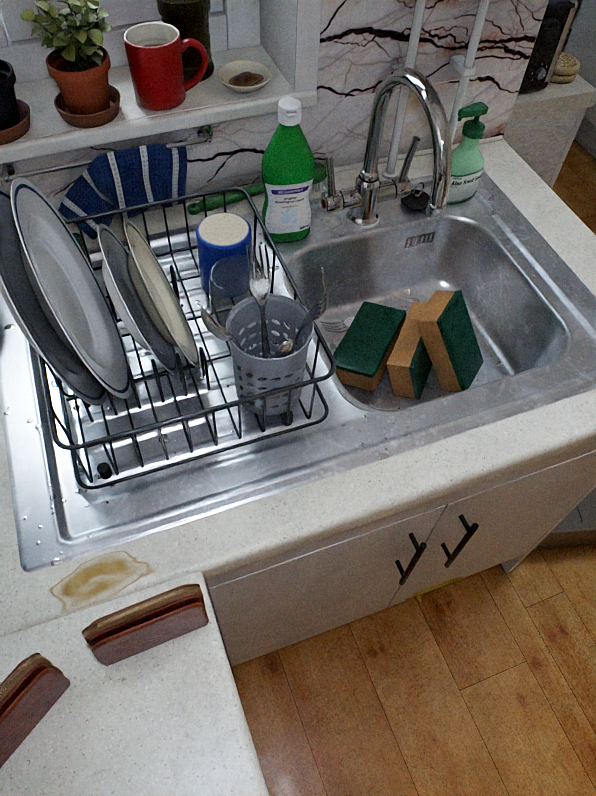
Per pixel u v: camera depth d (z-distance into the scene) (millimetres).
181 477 733
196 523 696
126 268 775
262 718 1387
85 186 890
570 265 961
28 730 554
